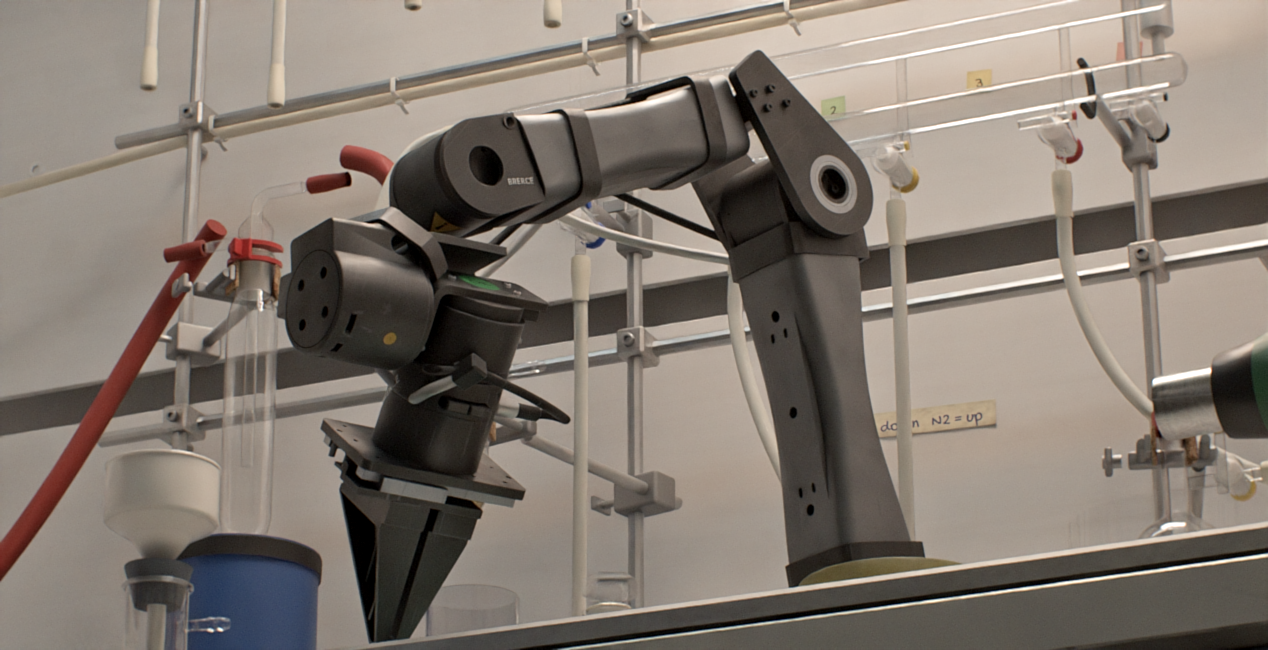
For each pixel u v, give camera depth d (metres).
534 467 2.558
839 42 2.577
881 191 2.516
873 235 2.506
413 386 1.823
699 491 2.493
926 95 2.529
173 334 2.648
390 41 2.756
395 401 1.831
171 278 2.590
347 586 2.591
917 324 2.465
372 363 1.796
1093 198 2.441
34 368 2.793
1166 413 1.732
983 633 1.505
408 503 1.819
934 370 2.447
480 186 1.844
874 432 1.977
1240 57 2.431
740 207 2.018
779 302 1.993
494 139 1.861
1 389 2.800
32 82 2.903
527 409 1.856
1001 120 2.495
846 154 2.017
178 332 2.644
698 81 1.969
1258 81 2.418
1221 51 2.439
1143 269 2.325
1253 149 2.401
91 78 2.877
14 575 2.728
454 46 2.727
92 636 2.675
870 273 2.559
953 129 2.509
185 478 2.113
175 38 2.853
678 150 1.944
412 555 1.837
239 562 2.397
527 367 2.525
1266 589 1.456
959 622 1.512
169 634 2.402
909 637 1.519
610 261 2.594
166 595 2.103
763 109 1.984
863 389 1.982
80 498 2.727
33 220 2.849
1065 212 2.208
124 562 2.686
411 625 1.849
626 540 2.504
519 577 2.531
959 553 2.388
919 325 2.464
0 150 2.892
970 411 2.422
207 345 2.651
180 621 2.395
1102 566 1.503
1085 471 2.370
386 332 1.779
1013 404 2.411
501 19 2.717
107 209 2.819
